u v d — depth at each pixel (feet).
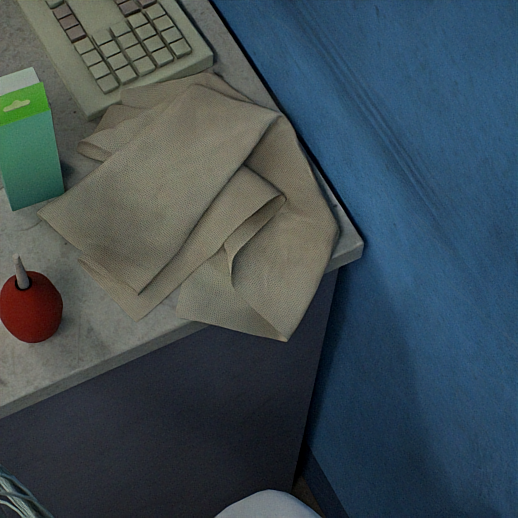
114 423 4.135
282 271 3.712
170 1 4.141
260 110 3.867
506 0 2.467
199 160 3.820
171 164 3.828
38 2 4.164
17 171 3.616
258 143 3.918
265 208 3.792
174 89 4.012
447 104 2.939
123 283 3.683
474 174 2.961
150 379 3.958
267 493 2.110
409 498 4.598
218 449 4.946
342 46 3.404
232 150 3.810
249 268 3.720
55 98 4.020
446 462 4.028
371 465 4.910
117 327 3.620
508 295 3.059
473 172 2.961
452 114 2.937
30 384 3.521
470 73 2.758
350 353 4.552
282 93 4.057
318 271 3.696
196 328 3.704
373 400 4.521
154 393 4.079
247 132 3.829
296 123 4.052
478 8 2.592
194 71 4.063
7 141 3.464
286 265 3.718
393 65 3.138
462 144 2.954
